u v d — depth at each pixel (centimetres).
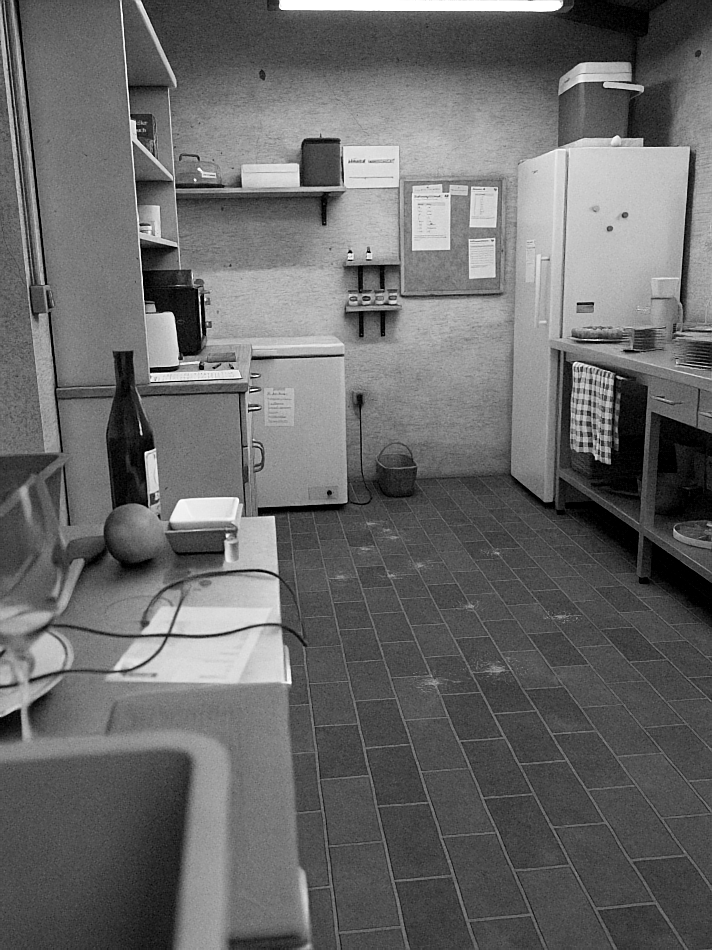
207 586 103.5
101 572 109.1
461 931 161.3
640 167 397.0
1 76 214.9
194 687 78.7
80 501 260.6
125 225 244.4
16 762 40.5
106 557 114.8
